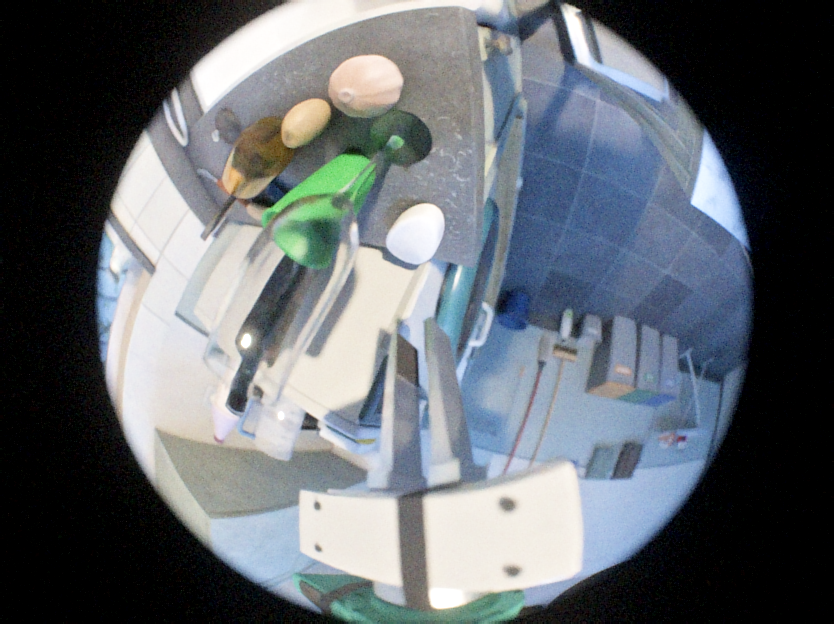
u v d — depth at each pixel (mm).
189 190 332
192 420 440
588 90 518
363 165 218
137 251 218
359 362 326
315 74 135
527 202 1223
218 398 369
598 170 836
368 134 196
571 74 493
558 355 1898
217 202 428
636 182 748
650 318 1432
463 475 90
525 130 859
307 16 154
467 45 94
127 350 210
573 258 1407
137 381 233
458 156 191
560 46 387
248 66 200
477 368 2017
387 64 110
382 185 254
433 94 142
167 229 310
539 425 1722
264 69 118
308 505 93
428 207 251
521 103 662
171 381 374
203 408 497
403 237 269
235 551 180
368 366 323
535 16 286
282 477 650
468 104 142
